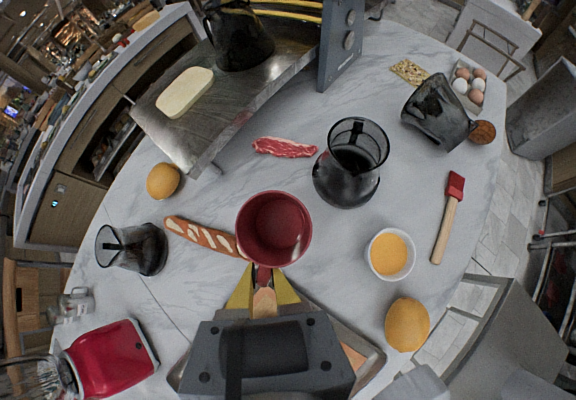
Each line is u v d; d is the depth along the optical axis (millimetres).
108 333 232
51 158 683
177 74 343
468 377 201
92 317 347
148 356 272
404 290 273
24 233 624
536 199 898
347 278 296
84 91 710
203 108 288
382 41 436
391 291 277
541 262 763
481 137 274
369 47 432
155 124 304
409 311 215
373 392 227
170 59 1341
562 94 436
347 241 312
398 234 270
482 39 558
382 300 276
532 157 944
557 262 553
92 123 863
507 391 146
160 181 336
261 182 365
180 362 275
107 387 158
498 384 170
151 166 432
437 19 1665
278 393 57
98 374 161
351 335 263
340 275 299
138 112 333
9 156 1624
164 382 278
